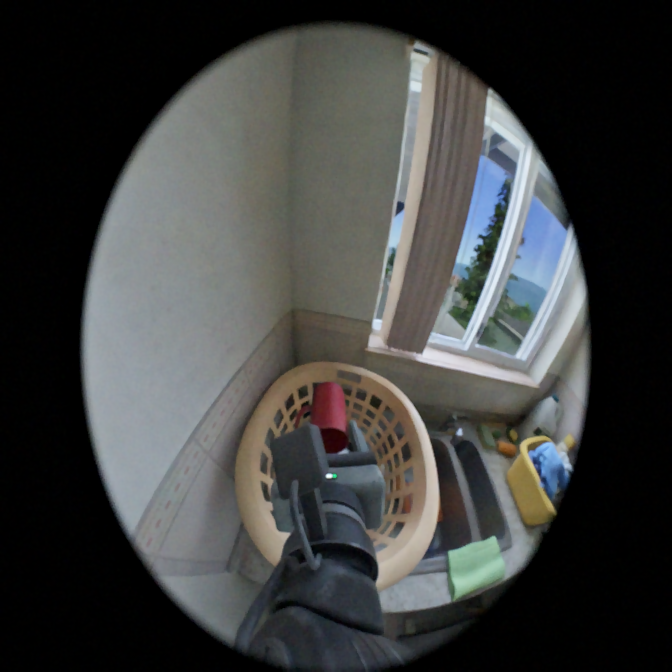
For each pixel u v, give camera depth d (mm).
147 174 64
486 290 491
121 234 59
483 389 562
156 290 110
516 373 542
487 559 232
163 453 124
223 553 209
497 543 256
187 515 142
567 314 317
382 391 451
